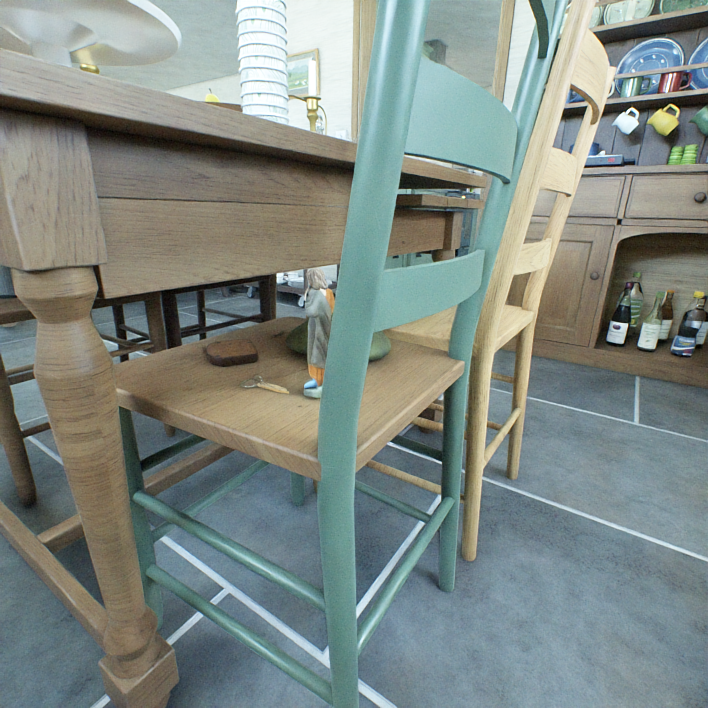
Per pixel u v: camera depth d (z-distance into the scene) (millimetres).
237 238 529
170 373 542
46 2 393
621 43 1890
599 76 627
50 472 1068
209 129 397
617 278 2135
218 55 4873
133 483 575
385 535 885
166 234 448
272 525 906
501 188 524
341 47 2682
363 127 260
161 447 1191
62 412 390
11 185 314
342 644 417
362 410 453
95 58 543
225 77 5648
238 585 759
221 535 509
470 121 327
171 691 591
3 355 1884
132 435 563
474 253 499
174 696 585
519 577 790
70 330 379
